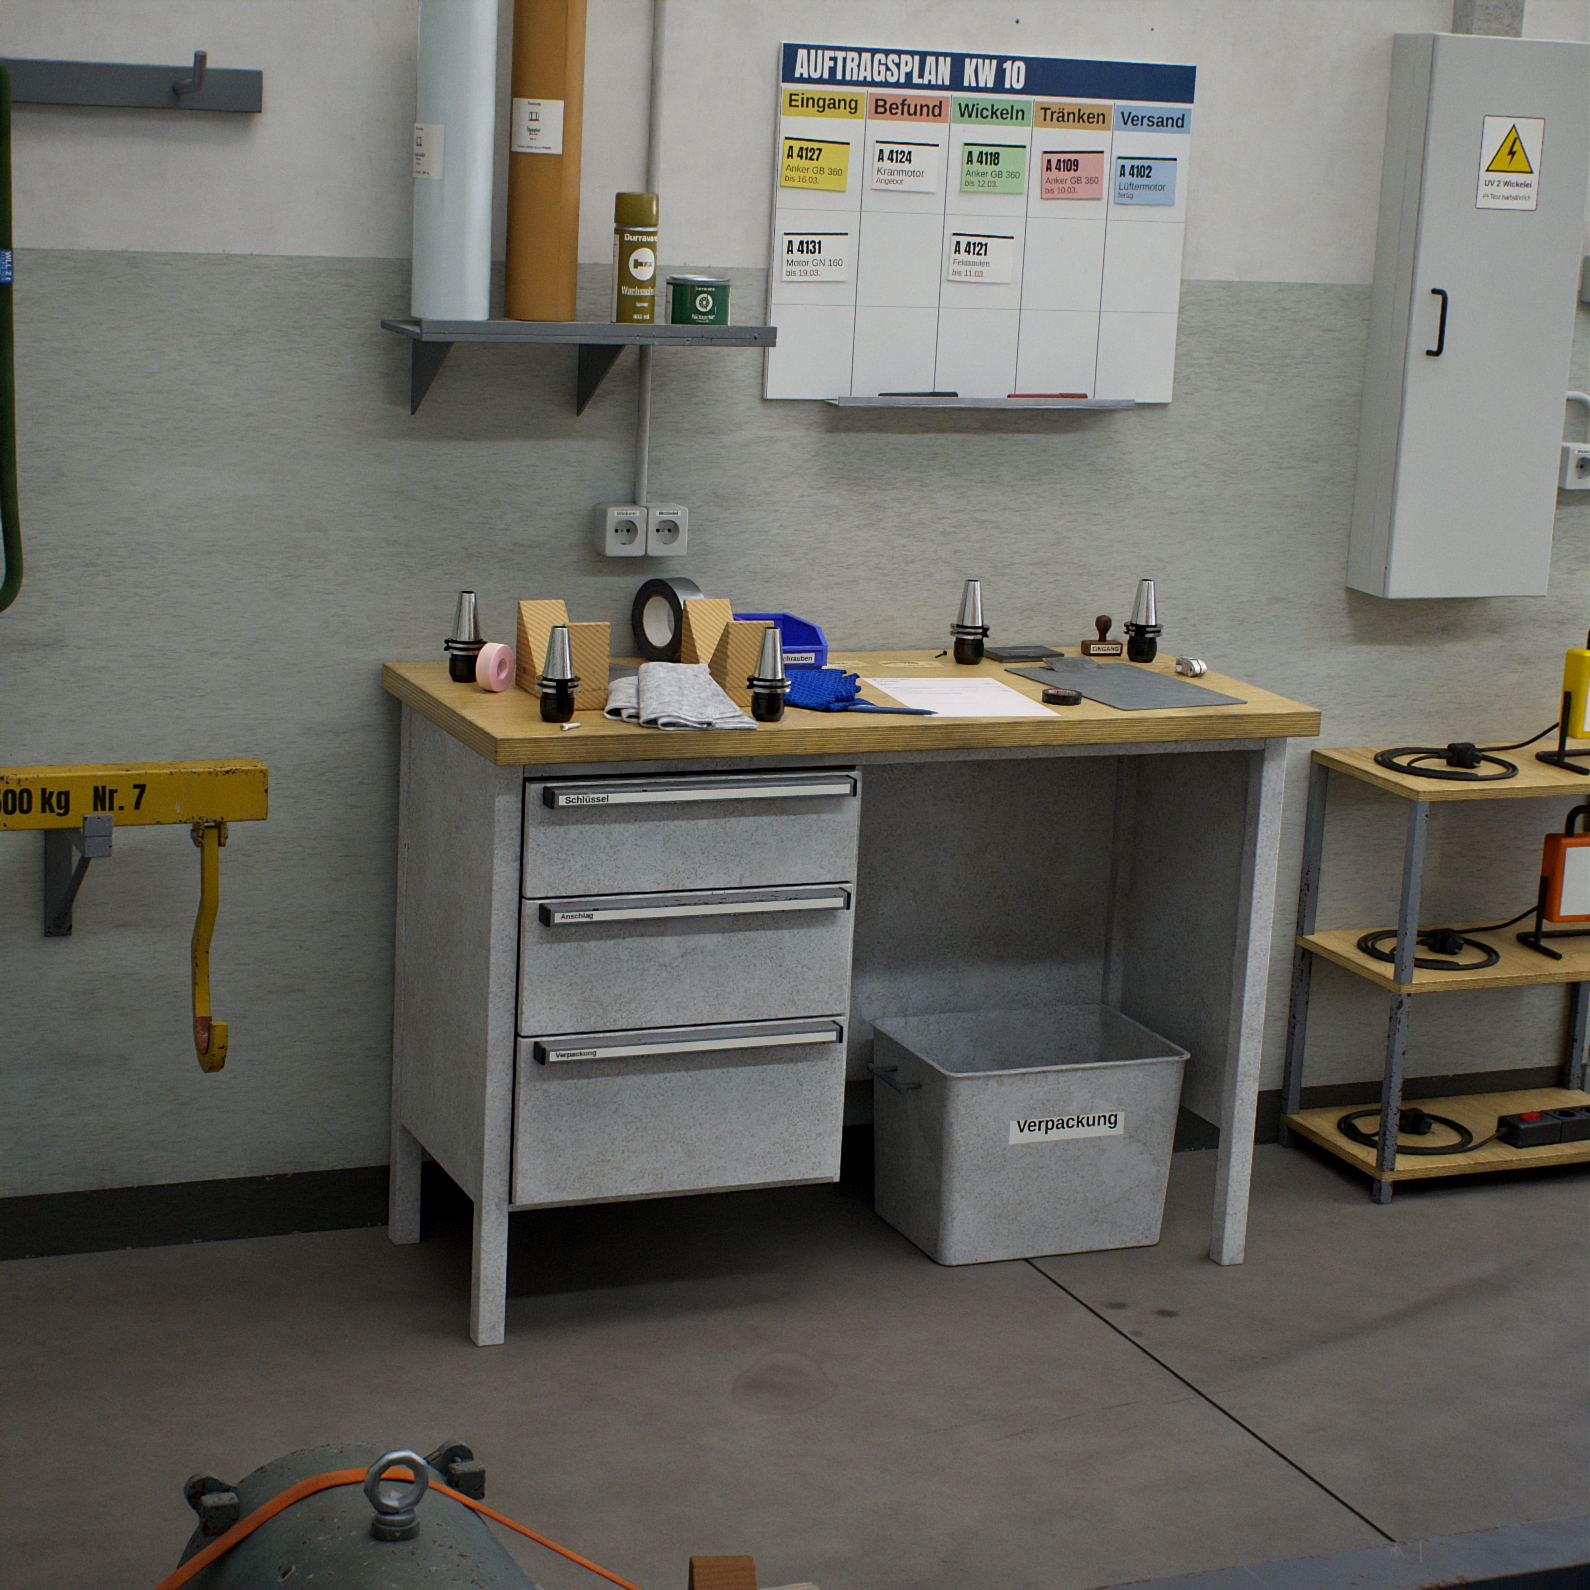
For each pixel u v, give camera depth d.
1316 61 5.295
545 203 4.687
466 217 4.629
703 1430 4.396
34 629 4.685
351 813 4.933
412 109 4.734
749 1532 4.096
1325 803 5.586
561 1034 4.571
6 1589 3.844
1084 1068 5.046
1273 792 4.959
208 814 4.587
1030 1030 5.338
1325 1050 5.731
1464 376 5.382
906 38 5.009
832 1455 4.338
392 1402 4.434
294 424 4.768
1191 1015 5.220
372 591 4.870
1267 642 5.501
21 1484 4.124
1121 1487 4.285
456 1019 4.688
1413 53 5.290
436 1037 4.784
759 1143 4.720
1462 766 5.498
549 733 4.433
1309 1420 4.535
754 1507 4.168
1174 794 5.243
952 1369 4.649
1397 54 5.332
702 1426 4.409
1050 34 5.101
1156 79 5.176
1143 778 5.335
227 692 4.817
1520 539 5.497
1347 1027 5.739
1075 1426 4.473
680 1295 4.876
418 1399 4.449
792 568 5.129
